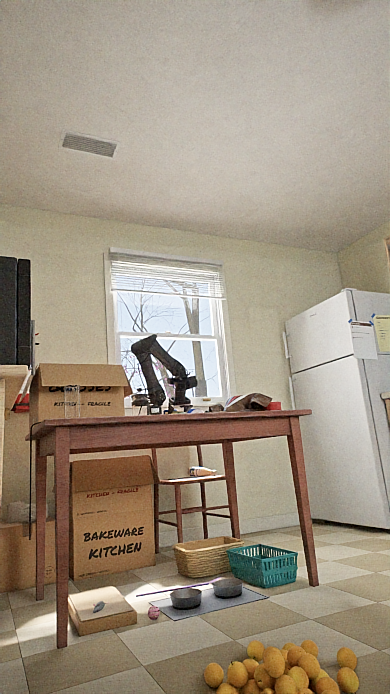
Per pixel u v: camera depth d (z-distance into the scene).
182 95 2.430
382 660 1.276
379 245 4.033
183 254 3.777
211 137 2.758
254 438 2.429
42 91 2.341
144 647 1.482
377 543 2.741
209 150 2.871
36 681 1.321
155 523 2.962
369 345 3.280
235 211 3.603
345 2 2.022
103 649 1.495
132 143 2.754
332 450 3.405
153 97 2.428
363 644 1.382
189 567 2.260
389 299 3.482
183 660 1.364
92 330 3.299
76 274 3.353
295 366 3.828
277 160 3.025
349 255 4.358
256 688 1.089
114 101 2.434
